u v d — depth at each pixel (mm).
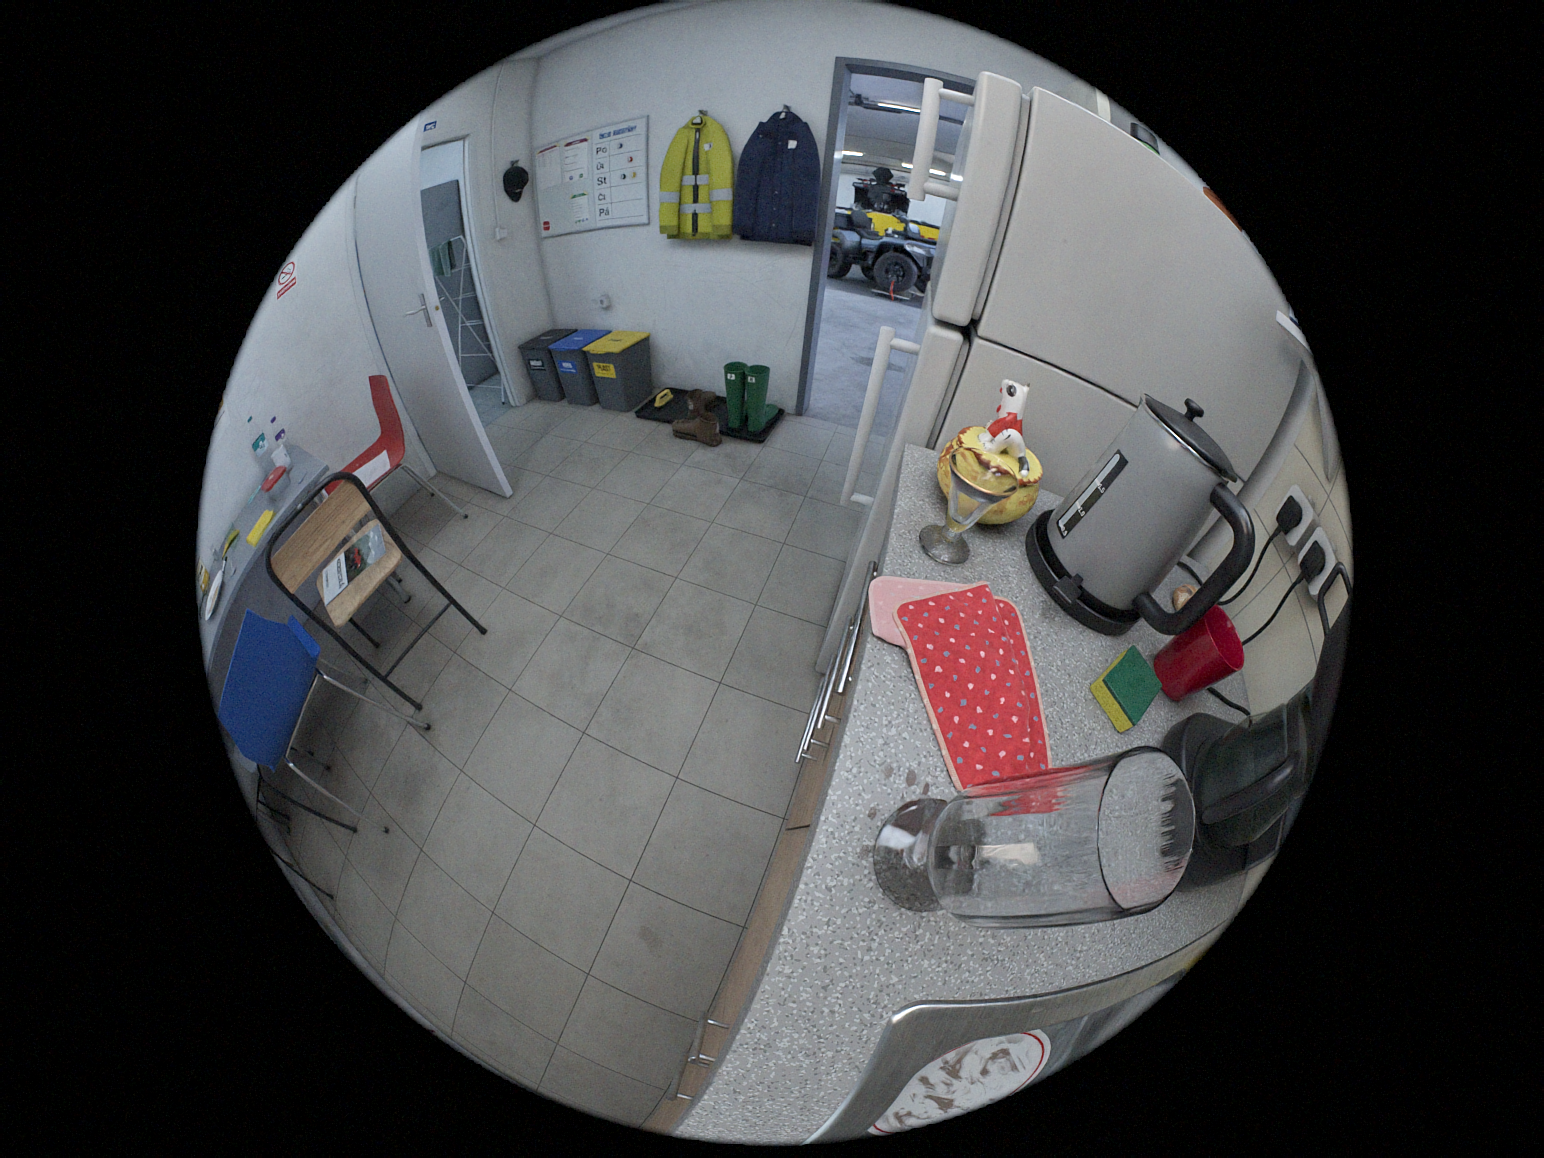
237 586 400
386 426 1224
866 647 316
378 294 897
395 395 1364
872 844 218
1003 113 177
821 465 1991
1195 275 196
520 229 1583
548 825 871
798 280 1700
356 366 1059
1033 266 311
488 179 1135
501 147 1028
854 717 277
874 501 669
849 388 2652
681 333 2121
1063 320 340
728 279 1790
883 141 5016
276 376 588
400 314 966
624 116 1083
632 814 932
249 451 559
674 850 882
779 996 150
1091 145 153
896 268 4780
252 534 499
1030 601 358
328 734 822
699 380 2346
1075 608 339
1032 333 370
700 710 1152
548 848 828
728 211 1427
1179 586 375
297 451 801
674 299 1956
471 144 833
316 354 788
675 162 1251
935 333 422
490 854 775
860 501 714
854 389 2649
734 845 907
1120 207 199
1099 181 188
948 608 331
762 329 1969
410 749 908
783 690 1215
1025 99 149
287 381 674
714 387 2355
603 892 778
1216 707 271
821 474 1940
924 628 320
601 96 953
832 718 523
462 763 928
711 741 1093
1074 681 300
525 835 837
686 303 1960
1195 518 226
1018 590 366
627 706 1135
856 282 5823
